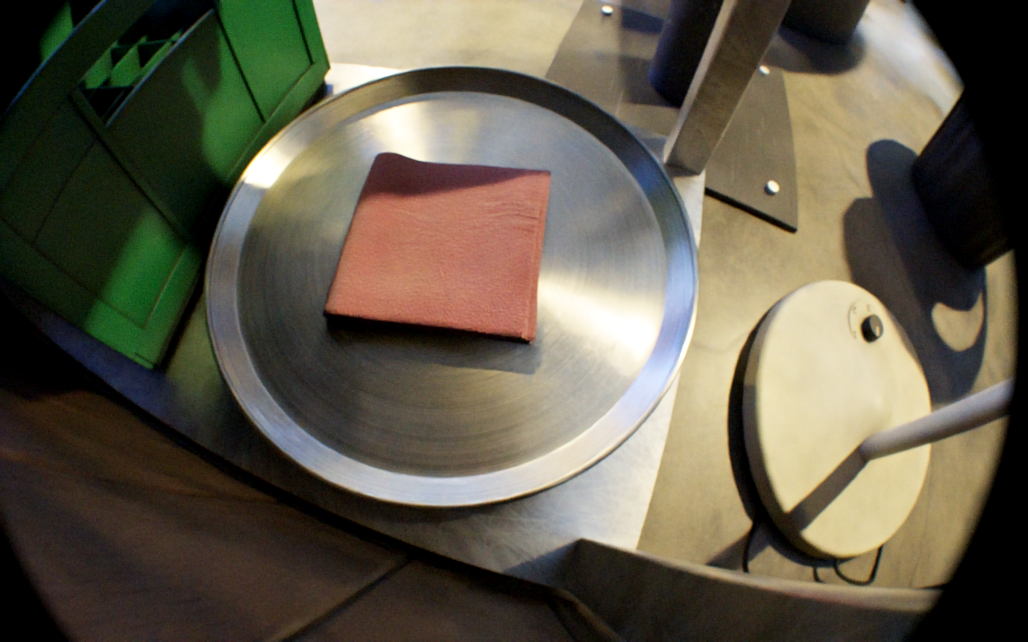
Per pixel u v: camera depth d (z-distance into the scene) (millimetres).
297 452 288
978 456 436
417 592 217
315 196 376
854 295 499
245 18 291
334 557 226
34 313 352
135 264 282
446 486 291
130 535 106
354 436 306
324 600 147
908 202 618
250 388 308
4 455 85
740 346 510
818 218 585
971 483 421
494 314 323
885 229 588
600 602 199
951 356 505
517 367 326
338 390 318
